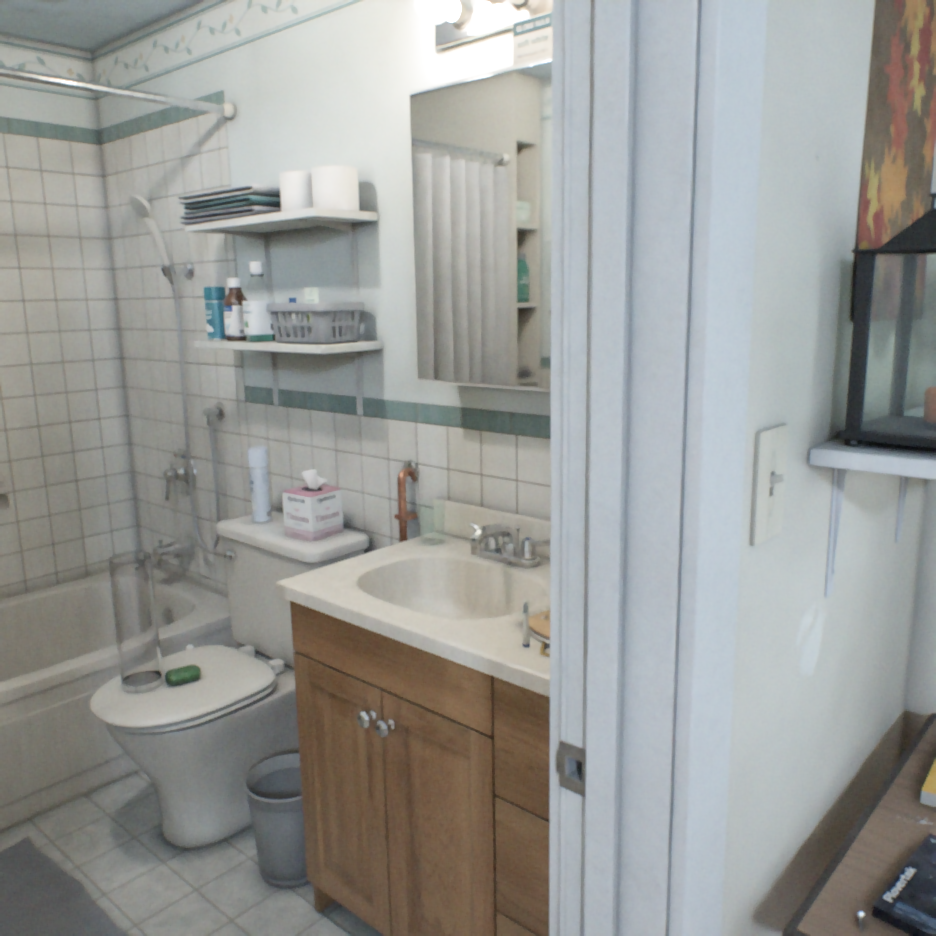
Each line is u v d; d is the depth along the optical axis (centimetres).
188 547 294.3
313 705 177.0
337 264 220.9
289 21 218.1
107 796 238.5
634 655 75.1
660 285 67.6
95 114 292.9
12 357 281.9
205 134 251.2
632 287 69.3
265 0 223.2
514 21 169.4
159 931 187.0
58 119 284.0
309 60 215.4
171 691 208.0
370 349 210.9
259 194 210.9
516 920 144.8
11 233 277.1
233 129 241.9
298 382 240.4
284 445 249.6
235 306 228.0
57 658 295.1
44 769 230.1
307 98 218.3
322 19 209.8
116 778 246.6
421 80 191.3
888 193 101.0
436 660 147.9
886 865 95.4
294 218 198.8
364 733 167.0
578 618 78.7
